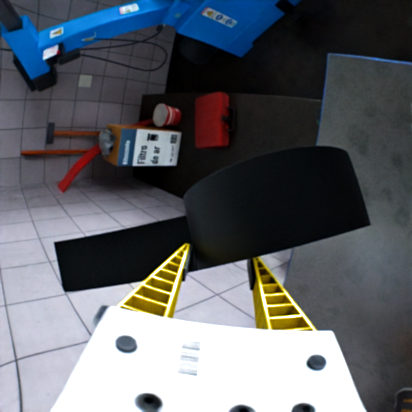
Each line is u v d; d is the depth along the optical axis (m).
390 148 0.352
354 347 0.407
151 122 1.833
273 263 1.070
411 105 0.306
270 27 1.405
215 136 1.423
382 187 0.369
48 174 1.697
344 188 0.142
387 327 0.362
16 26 0.881
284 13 1.273
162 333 0.072
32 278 0.670
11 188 1.420
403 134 0.332
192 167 1.689
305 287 0.481
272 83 1.464
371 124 0.369
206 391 0.054
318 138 0.440
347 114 0.396
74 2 1.343
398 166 0.346
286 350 0.070
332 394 0.052
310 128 1.128
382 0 0.918
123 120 2.007
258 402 0.051
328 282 0.447
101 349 0.060
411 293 0.334
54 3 1.263
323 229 0.131
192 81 1.930
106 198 1.554
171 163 1.764
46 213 1.168
